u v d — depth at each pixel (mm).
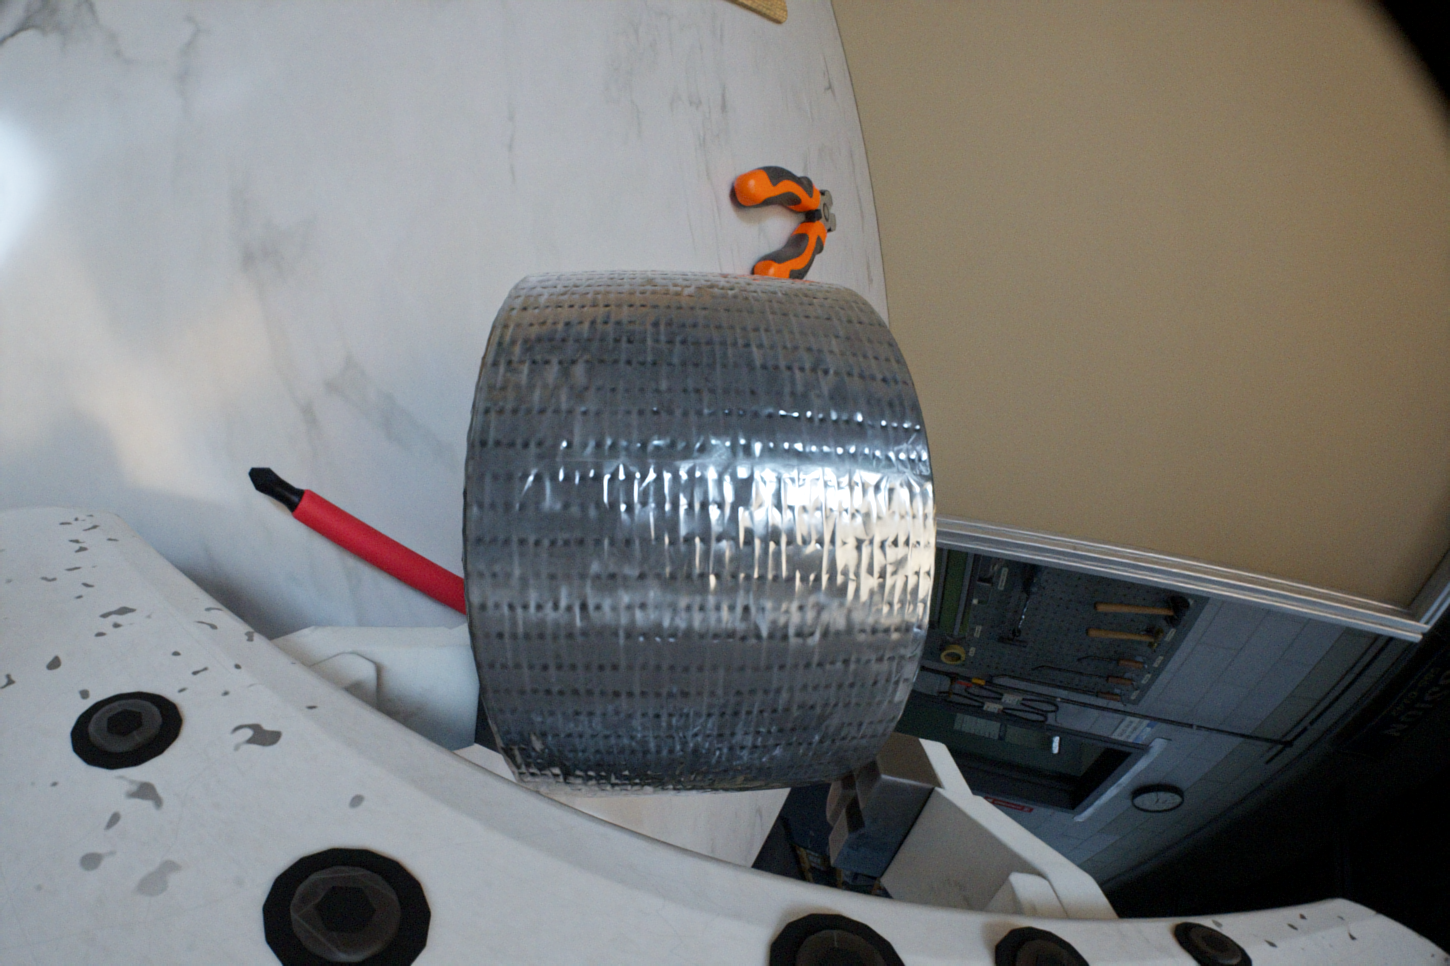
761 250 262
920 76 334
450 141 103
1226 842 1550
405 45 79
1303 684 894
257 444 86
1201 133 201
